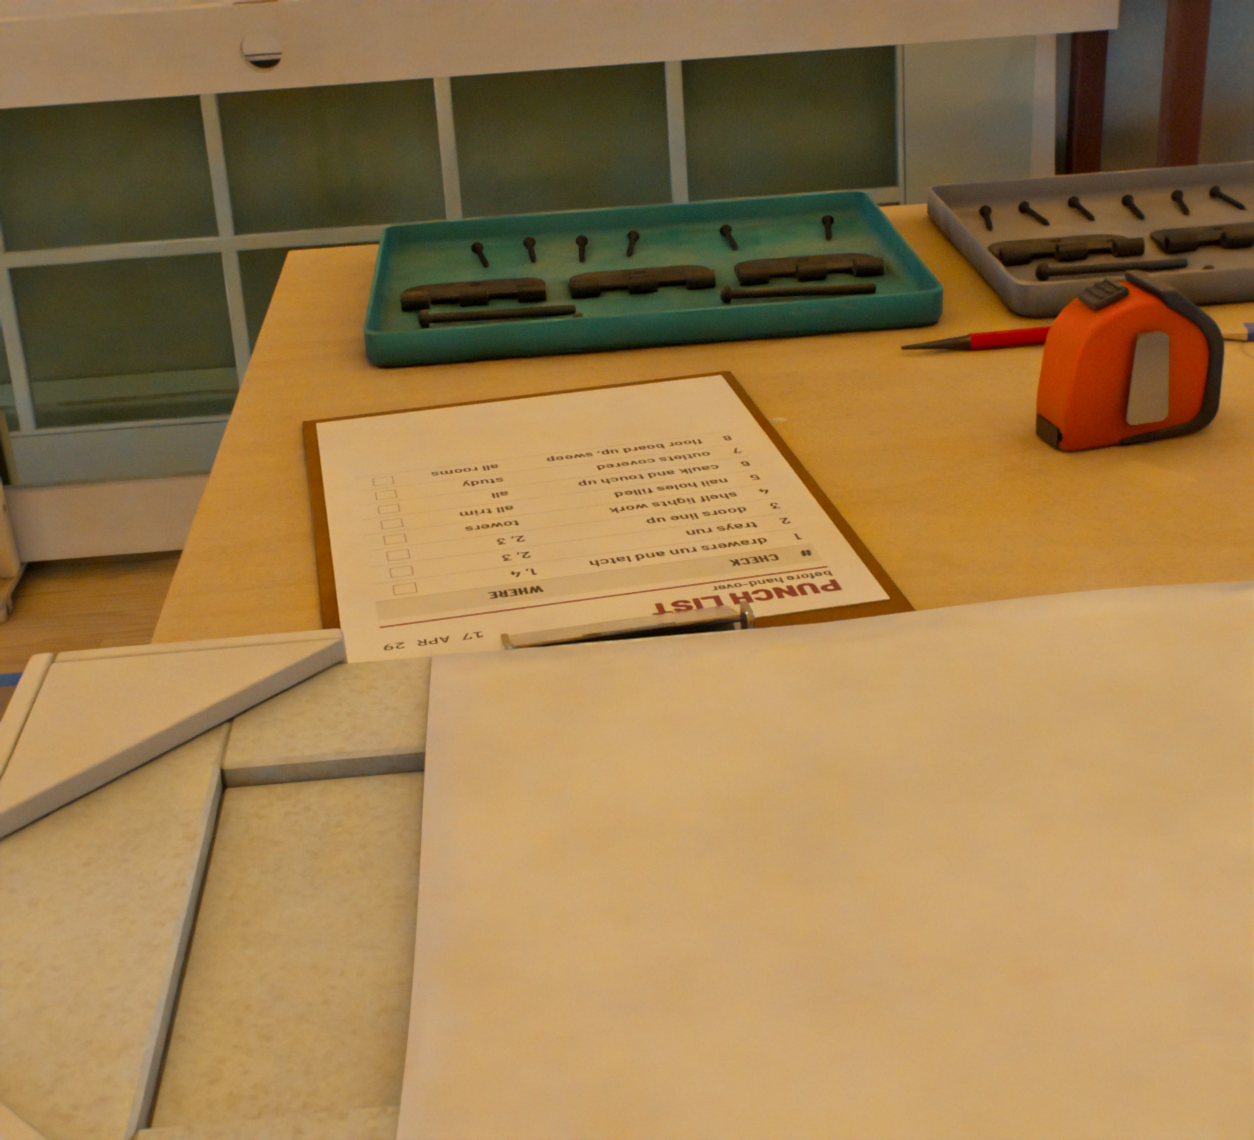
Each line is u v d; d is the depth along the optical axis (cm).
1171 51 227.5
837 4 235.1
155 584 260.6
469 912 45.0
